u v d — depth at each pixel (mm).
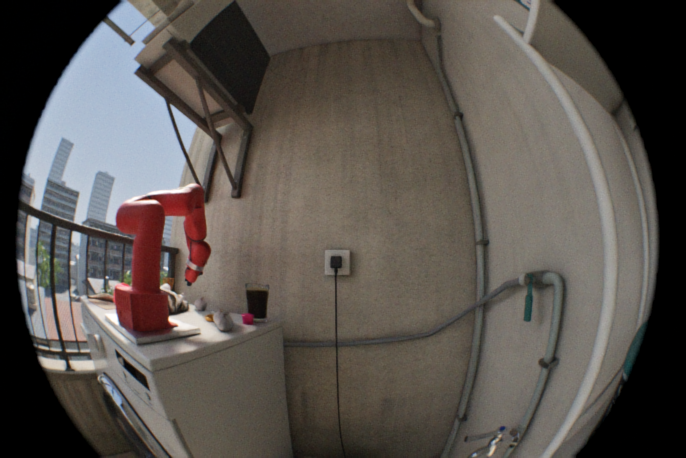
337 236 849
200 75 556
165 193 553
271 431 539
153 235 385
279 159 947
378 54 967
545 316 294
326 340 798
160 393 213
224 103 757
